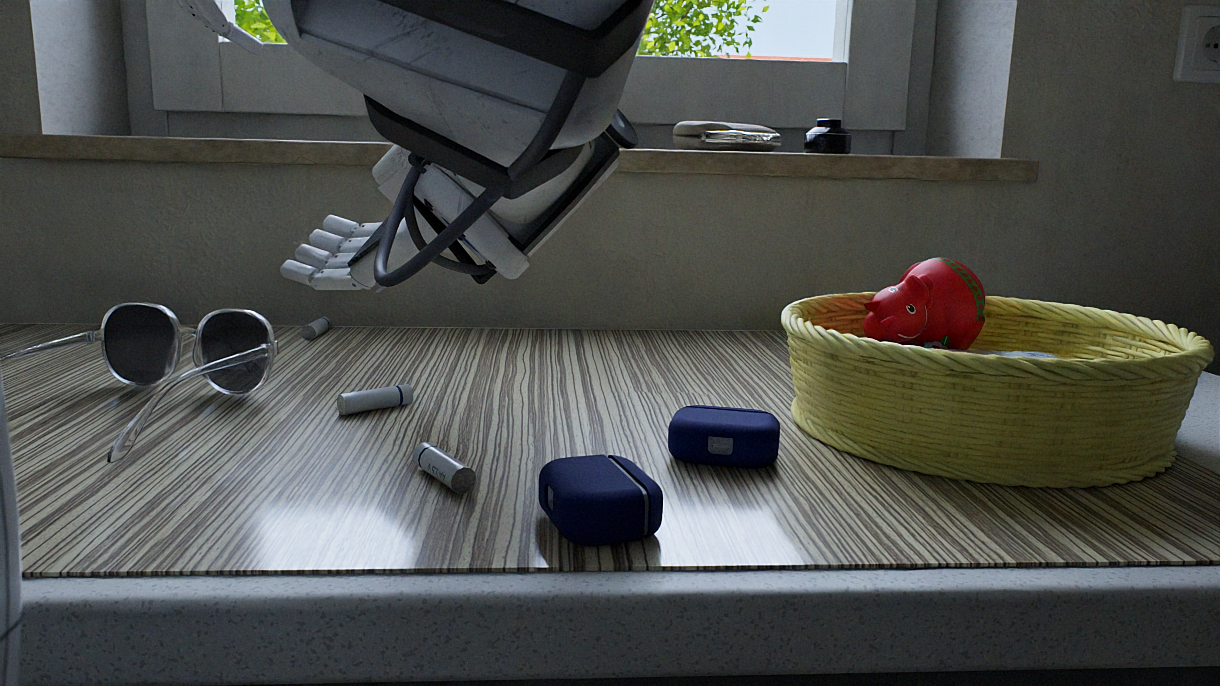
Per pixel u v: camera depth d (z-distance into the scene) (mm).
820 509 466
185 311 972
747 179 988
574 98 285
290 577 383
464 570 391
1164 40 991
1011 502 483
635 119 1142
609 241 990
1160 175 1021
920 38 1167
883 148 1192
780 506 469
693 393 692
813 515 458
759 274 1010
